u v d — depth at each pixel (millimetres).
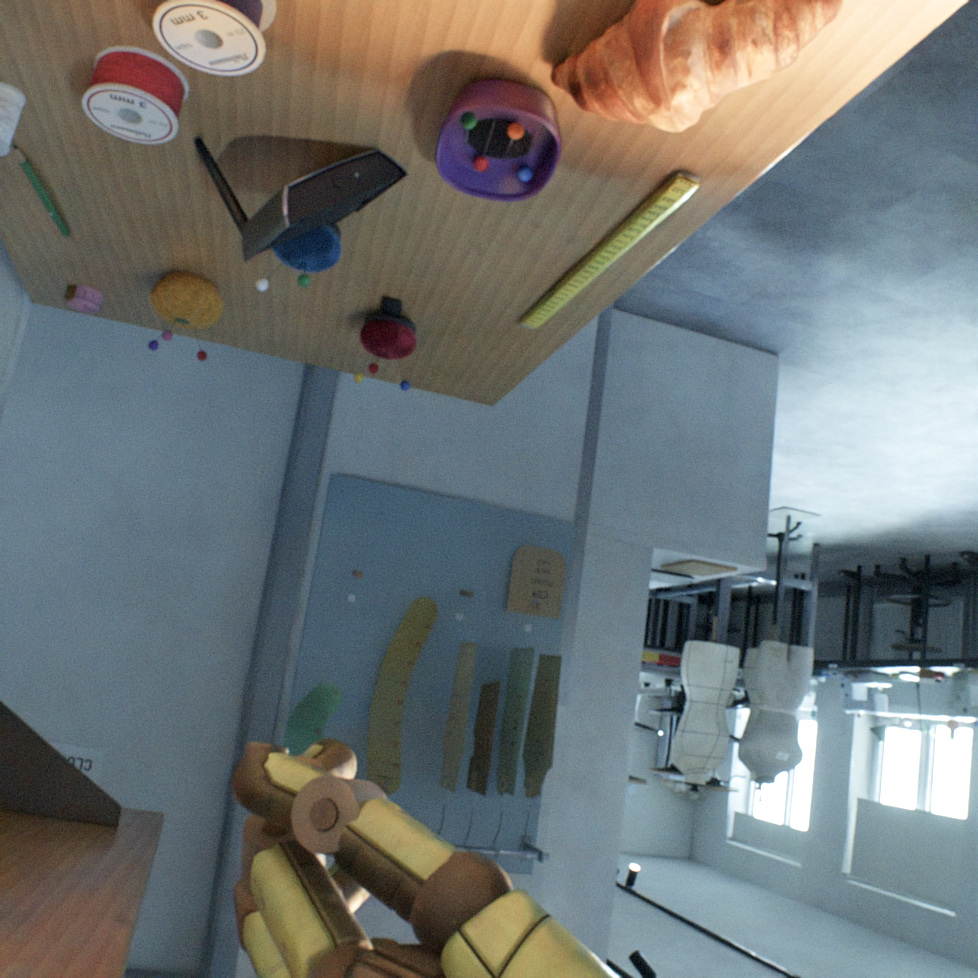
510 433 2482
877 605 6981
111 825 832
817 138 1889
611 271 742
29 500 2159
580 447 2539
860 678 6319
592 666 2662
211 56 486
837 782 6974
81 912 548
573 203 648
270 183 675
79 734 2111
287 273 830
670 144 562
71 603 2153
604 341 2613
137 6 492
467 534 2381
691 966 4816
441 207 679
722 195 609
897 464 4004
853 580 6619
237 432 2339
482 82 519
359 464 2342
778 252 2385
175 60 539
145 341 2303
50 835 743
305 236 696
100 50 535
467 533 2382
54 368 2224
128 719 2151
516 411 2497
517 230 697
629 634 2713
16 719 821
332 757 245
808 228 2245
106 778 2114
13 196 739
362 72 532
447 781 2158
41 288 940
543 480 2490
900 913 6029
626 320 2880
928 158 1885
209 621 2245
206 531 2277
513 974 162
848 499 4701
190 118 601
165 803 2146
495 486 2445
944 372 2961
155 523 2242
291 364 2410
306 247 698
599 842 2583
